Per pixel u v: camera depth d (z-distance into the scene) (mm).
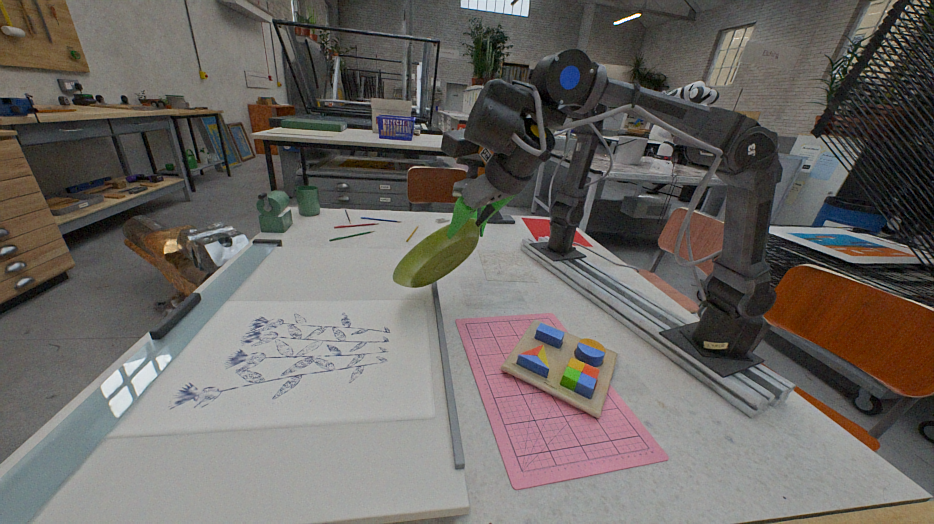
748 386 564
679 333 670
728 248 551
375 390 482
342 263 834
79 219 2313
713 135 419
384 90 14737
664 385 597
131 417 413
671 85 12706
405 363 536
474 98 10119
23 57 2432
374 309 664
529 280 922
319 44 9453
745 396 548
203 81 4621
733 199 509
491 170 443
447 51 11120
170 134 3193
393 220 1265
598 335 718
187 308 589
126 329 1661
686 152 497
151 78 3686
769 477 455
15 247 1678
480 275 927
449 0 13636
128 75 3383
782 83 8933
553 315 770
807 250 1904
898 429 1487
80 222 2320
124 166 3258
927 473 1298
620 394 569
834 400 1618
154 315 1776
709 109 416
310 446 398
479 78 11038
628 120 13270
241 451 386
